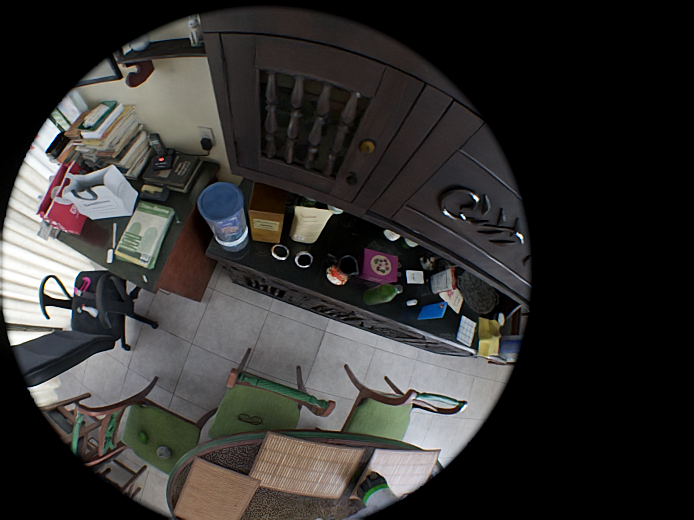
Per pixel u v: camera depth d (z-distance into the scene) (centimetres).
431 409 84.0
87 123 60.0
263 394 103.0
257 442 72.1
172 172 93.3
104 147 69.2
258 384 71.1
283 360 150.9
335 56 19.9
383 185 40.2
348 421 102.4
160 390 143.5
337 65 21.2
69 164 75.6
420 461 65.2
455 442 124.8
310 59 21.7
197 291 146.3
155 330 155.1
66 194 70.9
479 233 36.3
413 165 31.8
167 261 89.4
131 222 90.8
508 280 43.0
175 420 98.9
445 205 36.4
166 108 73.3
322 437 73.1
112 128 67.7
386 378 142.5
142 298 161.0
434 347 119.9
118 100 70.8
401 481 62.9
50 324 126.9
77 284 109.2
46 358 60.0
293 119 33.7
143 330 154.8
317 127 33.5
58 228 85.5
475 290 84.0
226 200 61.7
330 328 156.4
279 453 69.9
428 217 42.1
